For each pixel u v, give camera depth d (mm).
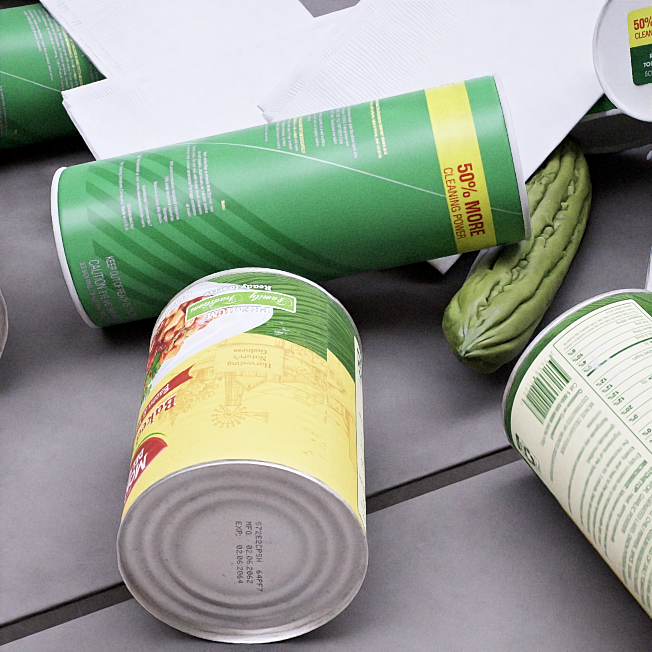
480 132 542
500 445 543
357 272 572
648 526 435
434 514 512
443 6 652
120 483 524
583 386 471
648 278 528
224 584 451
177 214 552
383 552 497
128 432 547
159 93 668
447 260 628
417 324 605
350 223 549
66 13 692
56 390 567
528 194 629
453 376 577
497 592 482
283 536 439
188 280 562
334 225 550
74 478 526
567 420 471
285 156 552
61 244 557
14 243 652
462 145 542
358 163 546
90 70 693
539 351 490
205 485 427
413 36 648
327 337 486
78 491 520
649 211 681
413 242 556
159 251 555
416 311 613
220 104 676
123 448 539
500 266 568
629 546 443
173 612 458
